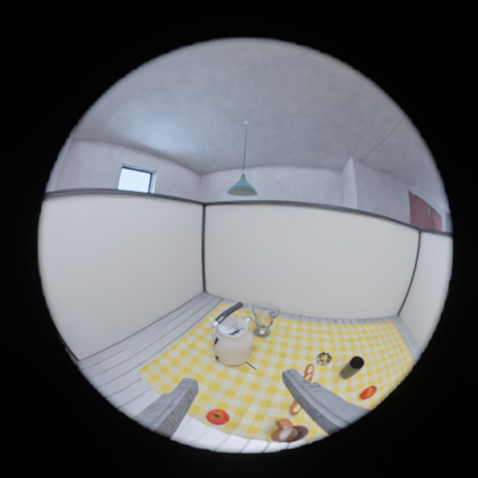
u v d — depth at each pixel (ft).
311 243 2.040
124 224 1.194
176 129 4.062
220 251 2.736
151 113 2.291
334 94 1.246
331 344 1.341
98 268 0.836
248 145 6.264
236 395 0.712
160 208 1.733
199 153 7.068
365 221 1.586
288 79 1.318
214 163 8.890
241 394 0.730
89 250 0.710
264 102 2.731
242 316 2.257
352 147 3.853
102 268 0.896
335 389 0.522
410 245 1.069
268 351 1.425
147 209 1.512
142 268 1.526
